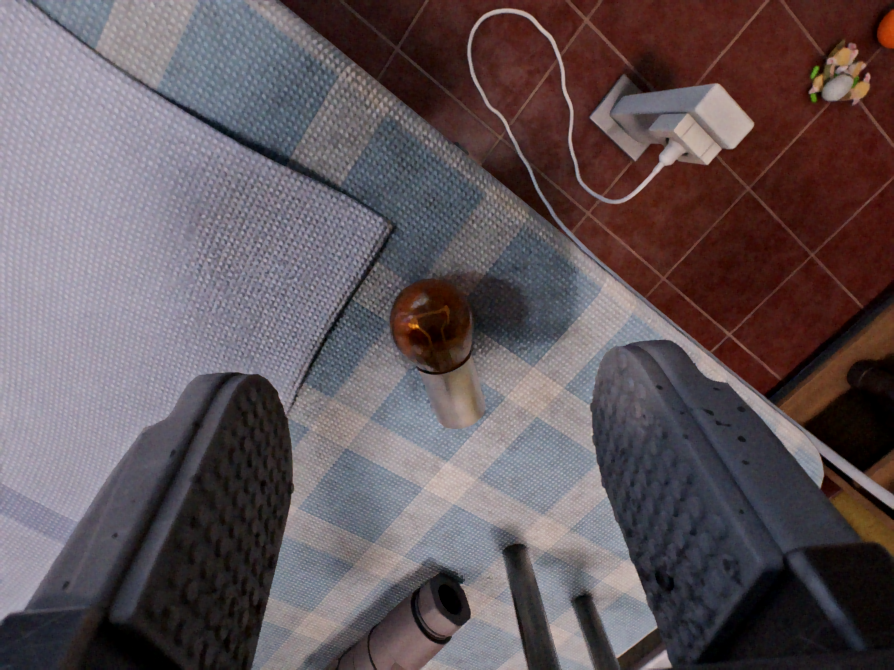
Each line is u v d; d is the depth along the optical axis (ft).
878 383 3.528
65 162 0.359
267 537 0.295
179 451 0.227
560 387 0.485
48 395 0.442
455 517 0.550
